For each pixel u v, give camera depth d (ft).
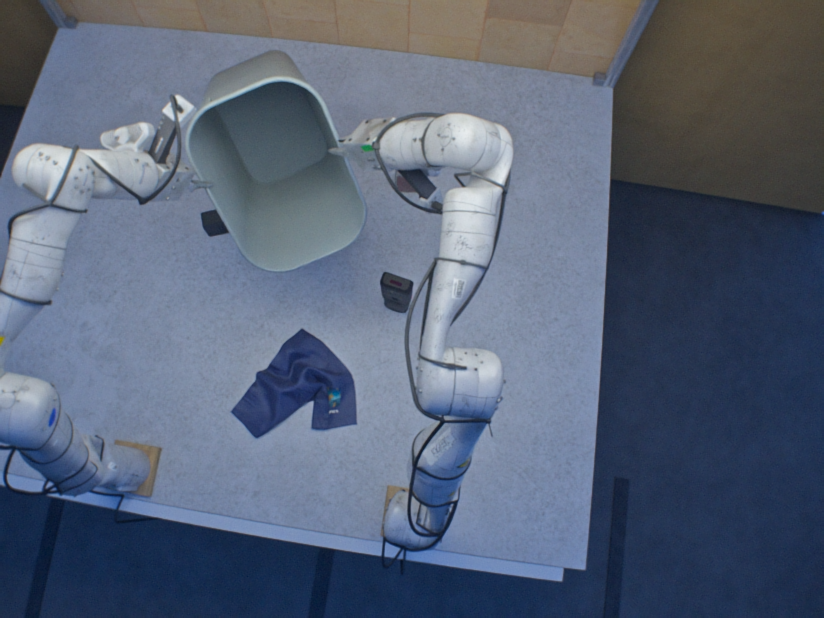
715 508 7.210
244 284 5.203
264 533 4.661
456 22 5.368
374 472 4.781
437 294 2.690
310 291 5.186
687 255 8.107
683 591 6.951
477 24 5.353
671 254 8.110
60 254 2.599
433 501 3.256
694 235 8.186
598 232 5.336
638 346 7.765
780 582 6.961
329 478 4.768
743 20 5.357
